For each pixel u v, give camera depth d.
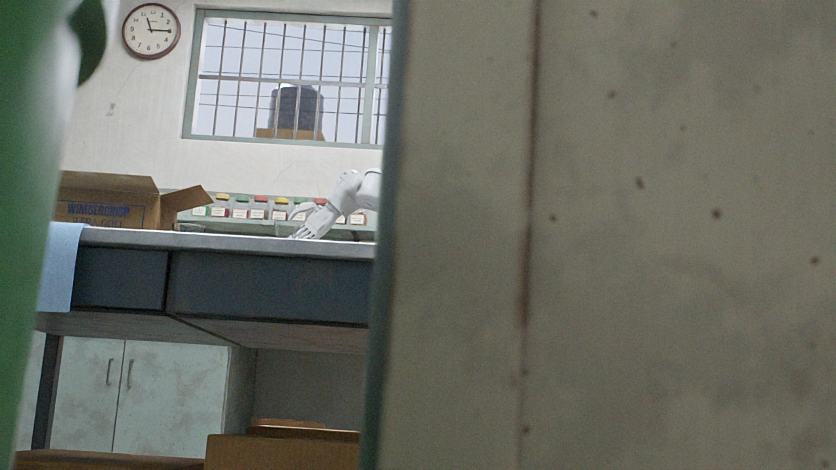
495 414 0.533
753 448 0.518
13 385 0.461
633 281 0.544
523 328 0.546
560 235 0.554
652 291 0.541
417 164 0.567
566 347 0.541
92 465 2.056
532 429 0.535
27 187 0.446
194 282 2.016
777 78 0.556
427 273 0.553
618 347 0.538
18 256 0.444
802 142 0.547
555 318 0.545
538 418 0.536
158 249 2.041
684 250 0.544
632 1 0.576
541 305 0.548
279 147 4.729
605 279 0.546
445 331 0.546
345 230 4.436
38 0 0.407
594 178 0.558
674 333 0.535
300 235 2.775
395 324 0.550
